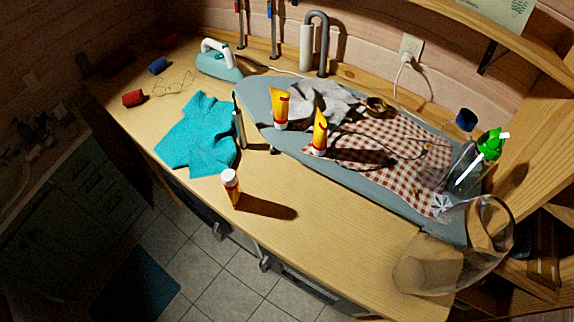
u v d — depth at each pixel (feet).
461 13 1.042
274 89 1.748
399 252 1.659
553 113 1.071
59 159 2.444
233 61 2.654
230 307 3.905
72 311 3.269
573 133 0.808
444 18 1.711
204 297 3.983
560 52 1.043
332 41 2.697
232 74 2.752
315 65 3.047
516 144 1.595
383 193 1.654
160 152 2.205
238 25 3.315
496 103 1.893
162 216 4.961
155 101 2.706
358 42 2.508
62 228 2.835
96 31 3.192
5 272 1.839
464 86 2.057
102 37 3.384
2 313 1.852
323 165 1.794
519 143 1.539
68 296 3.138
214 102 2.614
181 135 2.335
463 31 1.672
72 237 3.082
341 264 1.624
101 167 3.300
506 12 0.978
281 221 1.825
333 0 2.284
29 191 2.070
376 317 2.740
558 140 0.955
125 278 3.992
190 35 3.899
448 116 2.365
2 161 2.188
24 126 2.428
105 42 3.507
